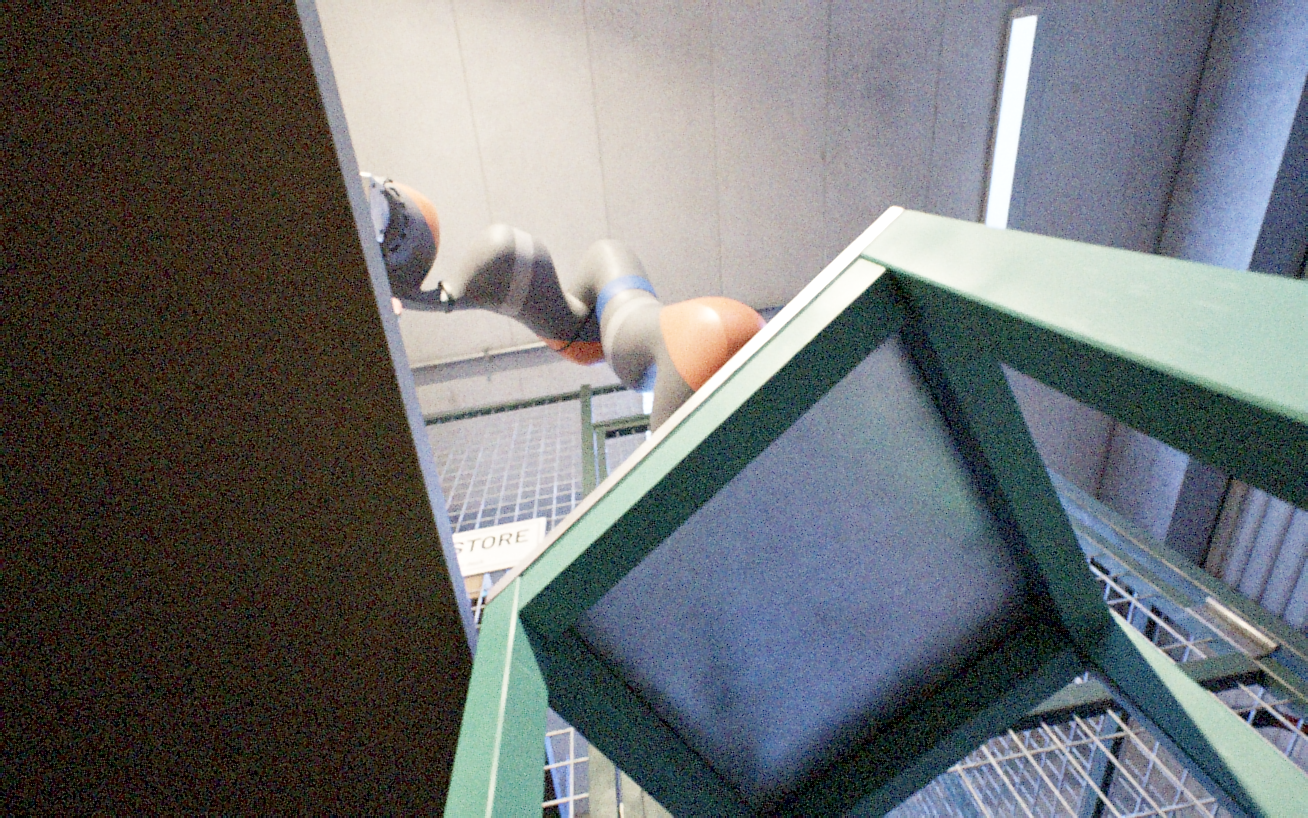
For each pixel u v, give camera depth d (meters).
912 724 0.488
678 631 0.432
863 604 0.447
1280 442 0.148
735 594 0.427
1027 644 0.467
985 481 0.399
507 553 1.228
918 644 0.471
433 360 2.010
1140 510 2.428
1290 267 1.963
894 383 0.381
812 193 1.981
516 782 0.279
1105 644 0.430
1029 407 2.415
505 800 0.267
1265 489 0.163
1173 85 2.015
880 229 0.346
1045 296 0.218
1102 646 0.430
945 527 0.431
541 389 2.101
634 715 0.426
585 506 0.390
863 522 0.419
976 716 0.460
